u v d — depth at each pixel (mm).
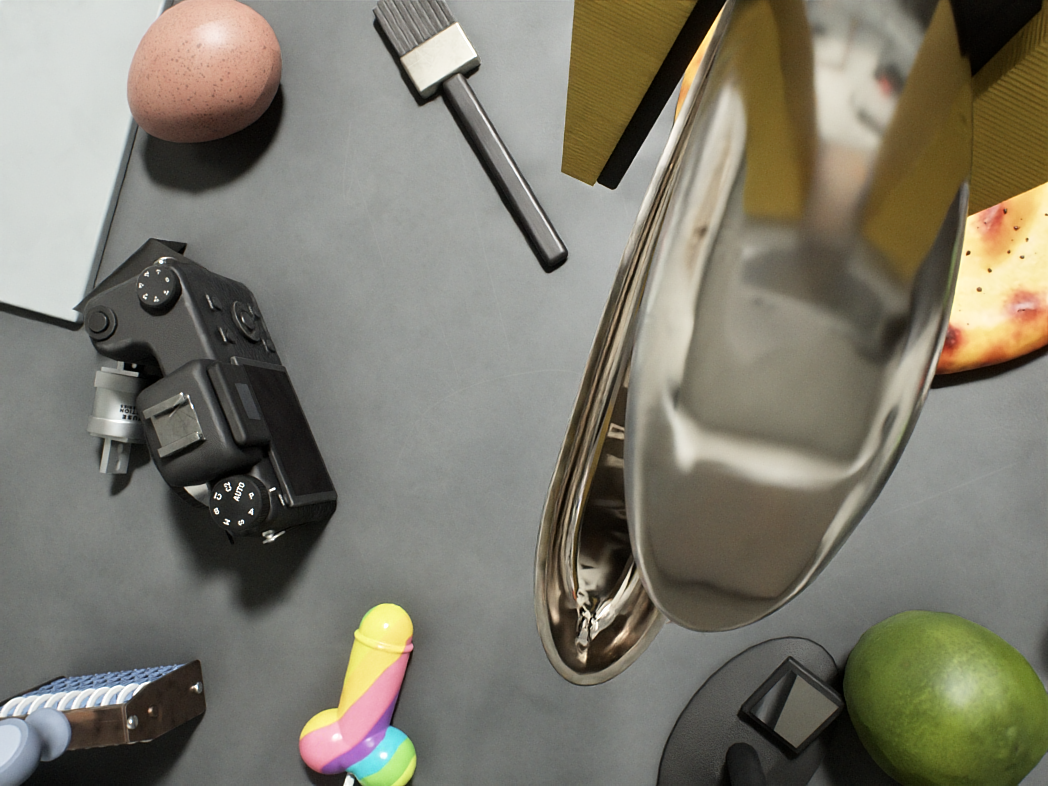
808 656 391
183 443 346
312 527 431
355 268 435
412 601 423
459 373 425
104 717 373
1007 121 58
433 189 432
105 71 451
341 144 440
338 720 401
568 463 90
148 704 388
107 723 373
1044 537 385
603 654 87
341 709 401
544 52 428
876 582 394
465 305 427
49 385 455
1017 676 324
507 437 420
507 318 423
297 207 441
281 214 442
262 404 386
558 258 414
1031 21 54
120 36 451
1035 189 383
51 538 450
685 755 394
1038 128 57
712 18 61
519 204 417
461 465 423
